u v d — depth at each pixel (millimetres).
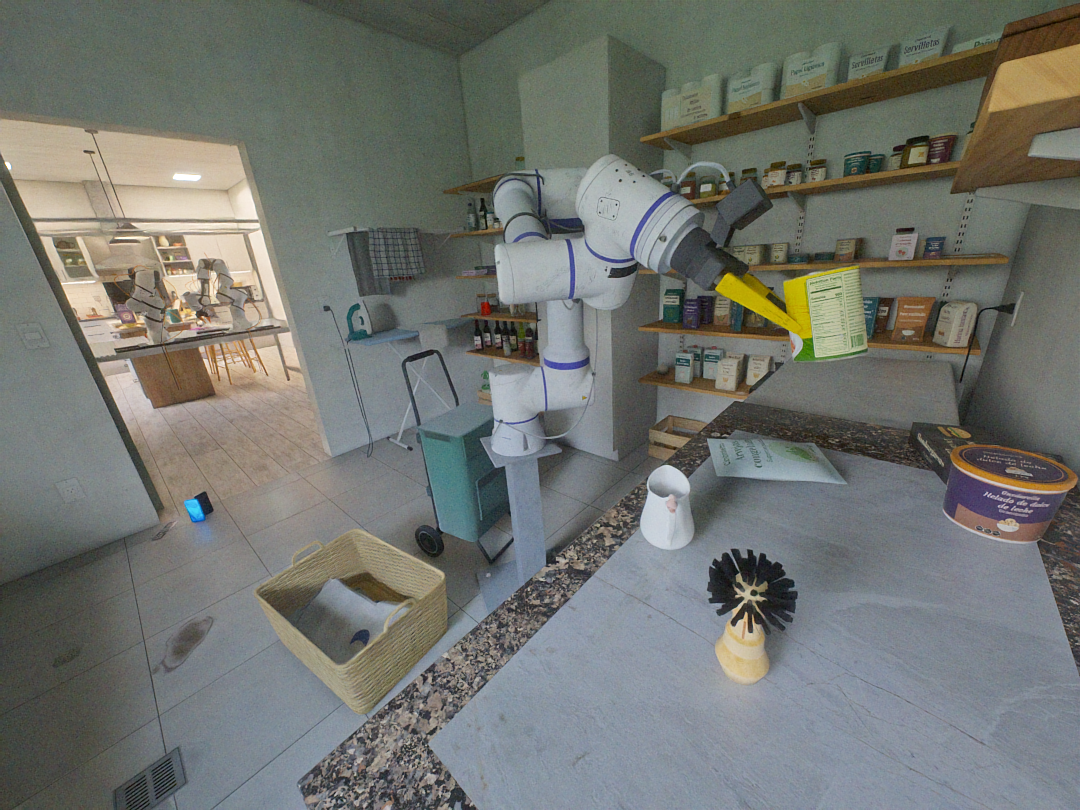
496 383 1340
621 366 2535
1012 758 354
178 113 2164
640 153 2275
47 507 2068
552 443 1464
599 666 459
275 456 3188
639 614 520
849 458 843
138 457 2412
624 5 2359
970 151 327
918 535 619
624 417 2680
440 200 3386
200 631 1650
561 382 1343
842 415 1166
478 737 399
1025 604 495
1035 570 542
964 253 1764
